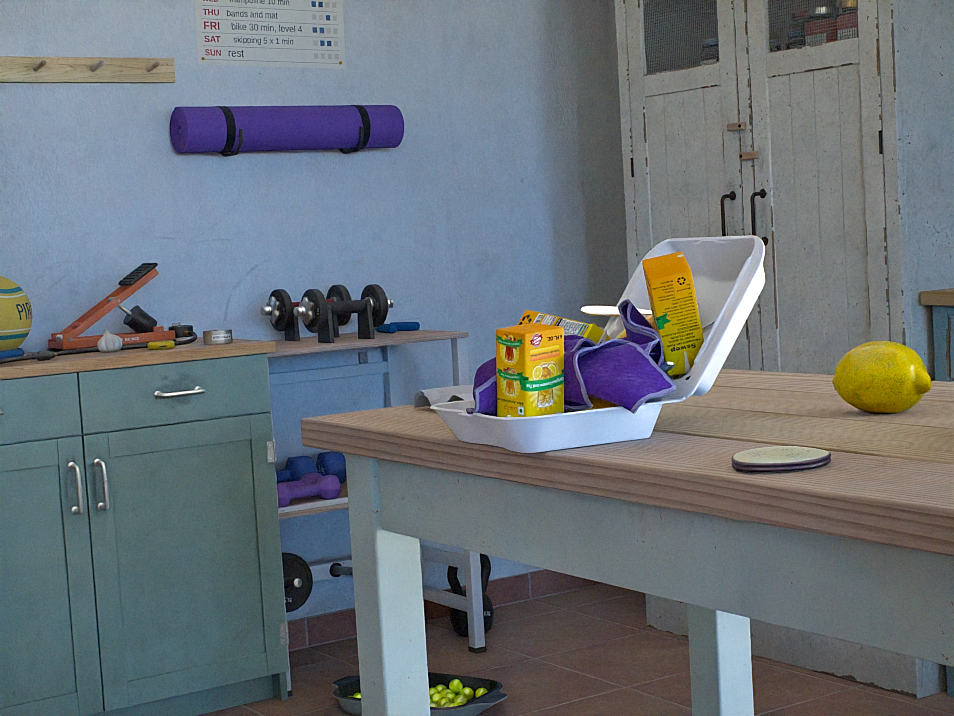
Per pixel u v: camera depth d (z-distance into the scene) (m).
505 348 1.508
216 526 3.667
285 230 4.197
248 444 3.704
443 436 1.648
